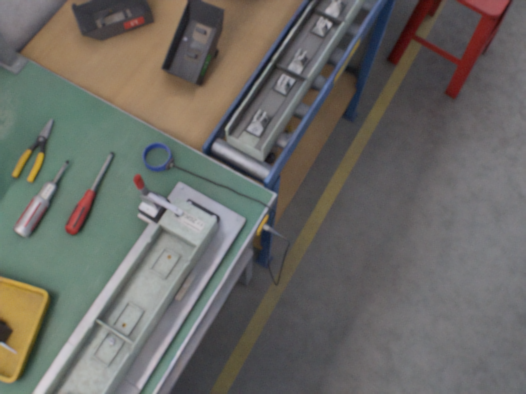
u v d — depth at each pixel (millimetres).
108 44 1289
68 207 1103
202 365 1744
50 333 1004
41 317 999
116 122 1183
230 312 1811
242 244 1078
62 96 1207
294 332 1789
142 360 975
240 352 1761
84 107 1197
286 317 1808
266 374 1736
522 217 1963
